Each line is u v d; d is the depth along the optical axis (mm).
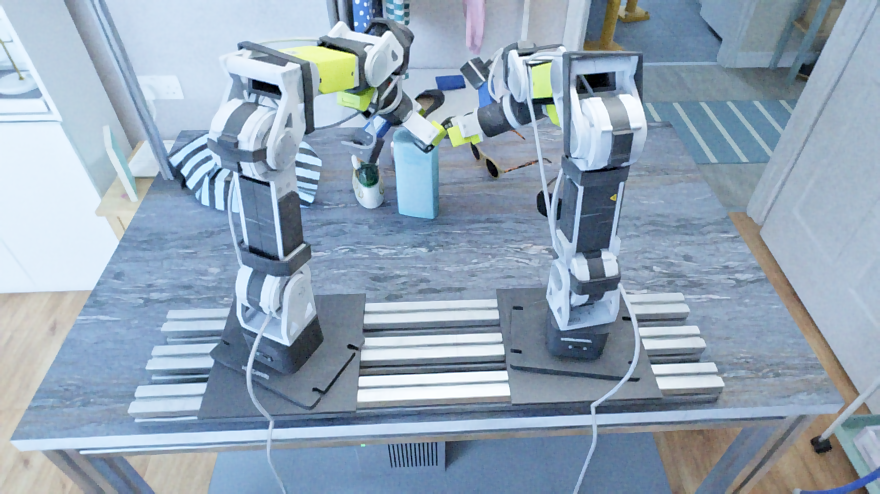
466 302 874
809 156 2076
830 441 1728
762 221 2443
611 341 805
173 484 1605
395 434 819
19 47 1472
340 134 1288
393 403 753
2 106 1587
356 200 1115
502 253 1012
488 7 1749
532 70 730
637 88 621
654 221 1082
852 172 1864
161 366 781
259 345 735
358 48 691
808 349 867
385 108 817
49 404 781
